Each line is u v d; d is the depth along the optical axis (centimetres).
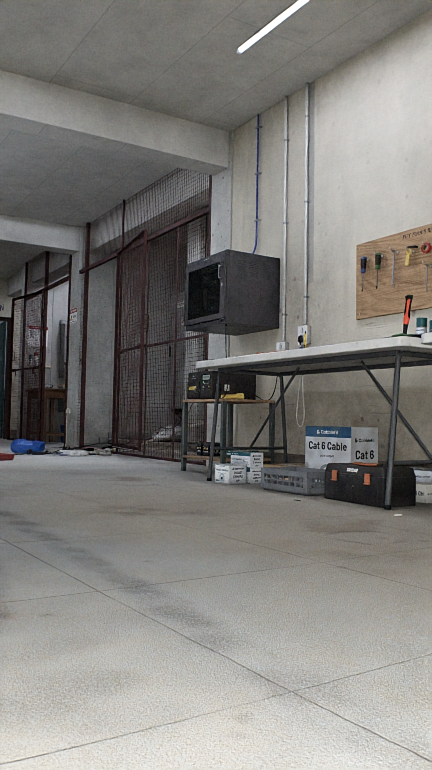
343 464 327.9
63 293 1061.8
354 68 428.7
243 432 518.0
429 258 369.4
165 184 650.2
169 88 479.1
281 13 384.5
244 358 386.9
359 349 308.7
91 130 488.0
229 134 550.3
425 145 376.9
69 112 479.6
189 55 434.1
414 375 377.7
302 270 465.8
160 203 656.6
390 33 402.8
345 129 434.0
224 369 422.6
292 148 480.7
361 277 413.9
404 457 381.3
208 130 540.4
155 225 717.9
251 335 514.5
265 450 493.2
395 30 399.4
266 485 370.8
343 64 437.8
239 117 523.9
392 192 397.2
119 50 429.2
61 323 1052.5
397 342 289.3
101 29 405.4
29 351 1030.9
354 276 421.9
